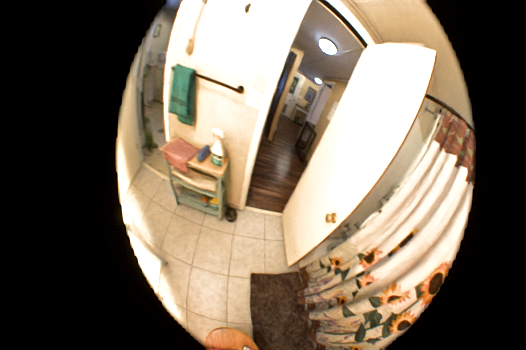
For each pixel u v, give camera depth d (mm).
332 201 757
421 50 266
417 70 315
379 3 342
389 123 478
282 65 671
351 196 623
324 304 606
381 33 577
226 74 622
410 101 369
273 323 544
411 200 406
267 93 741
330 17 808
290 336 481
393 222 464
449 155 206
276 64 658
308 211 988
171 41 331
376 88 578
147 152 788
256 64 642
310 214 950
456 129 168
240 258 892
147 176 655
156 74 1128
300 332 531
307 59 2675
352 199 611
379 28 547
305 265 972
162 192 746
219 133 680
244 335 251
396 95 446
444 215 179
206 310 369
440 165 265
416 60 311
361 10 506
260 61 639
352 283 460
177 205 815
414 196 396
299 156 3065
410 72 358
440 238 171
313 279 811
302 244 935
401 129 411
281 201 1754
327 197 814
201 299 413
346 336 283
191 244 687
